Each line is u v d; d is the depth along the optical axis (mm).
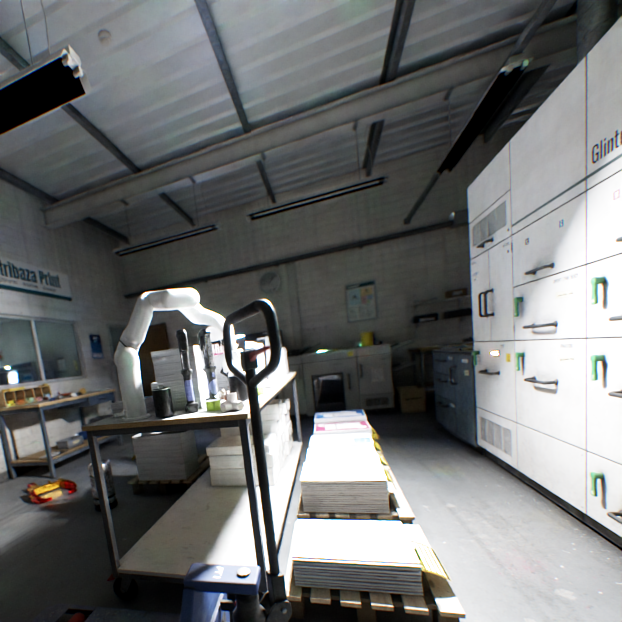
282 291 6209
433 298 5328
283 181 5611
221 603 1236
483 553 1652
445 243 5326
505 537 1751
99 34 2757
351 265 5788
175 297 1461
